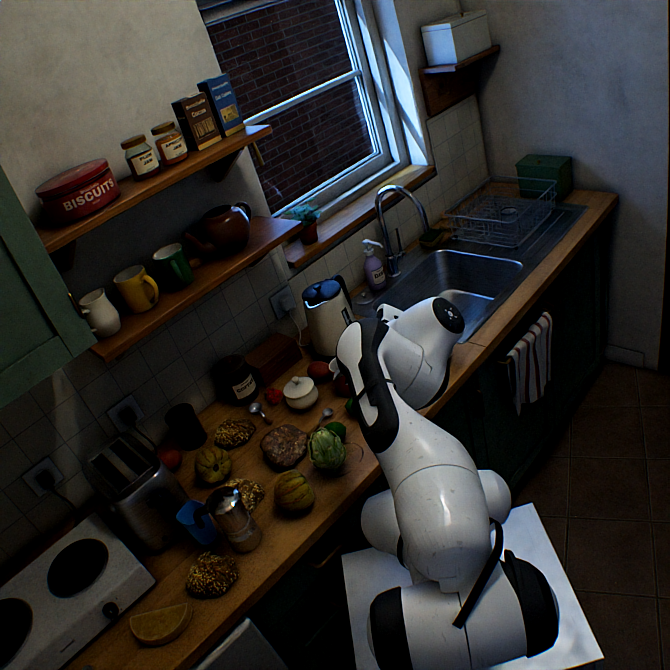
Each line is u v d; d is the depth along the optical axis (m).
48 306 1.002
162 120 1.397
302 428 1.501
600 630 1.623
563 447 2.282
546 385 2.055
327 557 1.272
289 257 1.827
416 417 0.705
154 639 1.040
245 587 1.128
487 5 2.054
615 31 1.787
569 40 1.919
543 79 2.082
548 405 2.118
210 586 1.118
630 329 2.452
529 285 1.760
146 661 1.029
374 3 1.928
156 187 1.212
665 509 1.895
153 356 1.526
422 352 0.867
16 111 1.142
